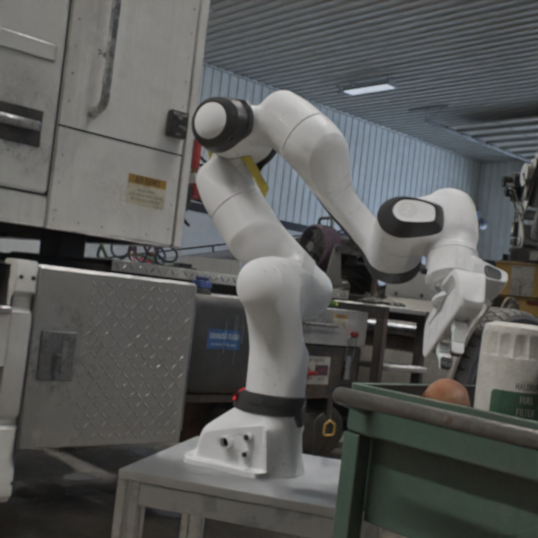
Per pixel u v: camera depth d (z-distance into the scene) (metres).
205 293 2.928
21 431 2.229
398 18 12.681
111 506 3.404
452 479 1.040
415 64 14.919
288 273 1.380
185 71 2.734
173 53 2.697
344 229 1.484
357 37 13.810
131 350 2.452
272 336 1.407
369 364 3.390
